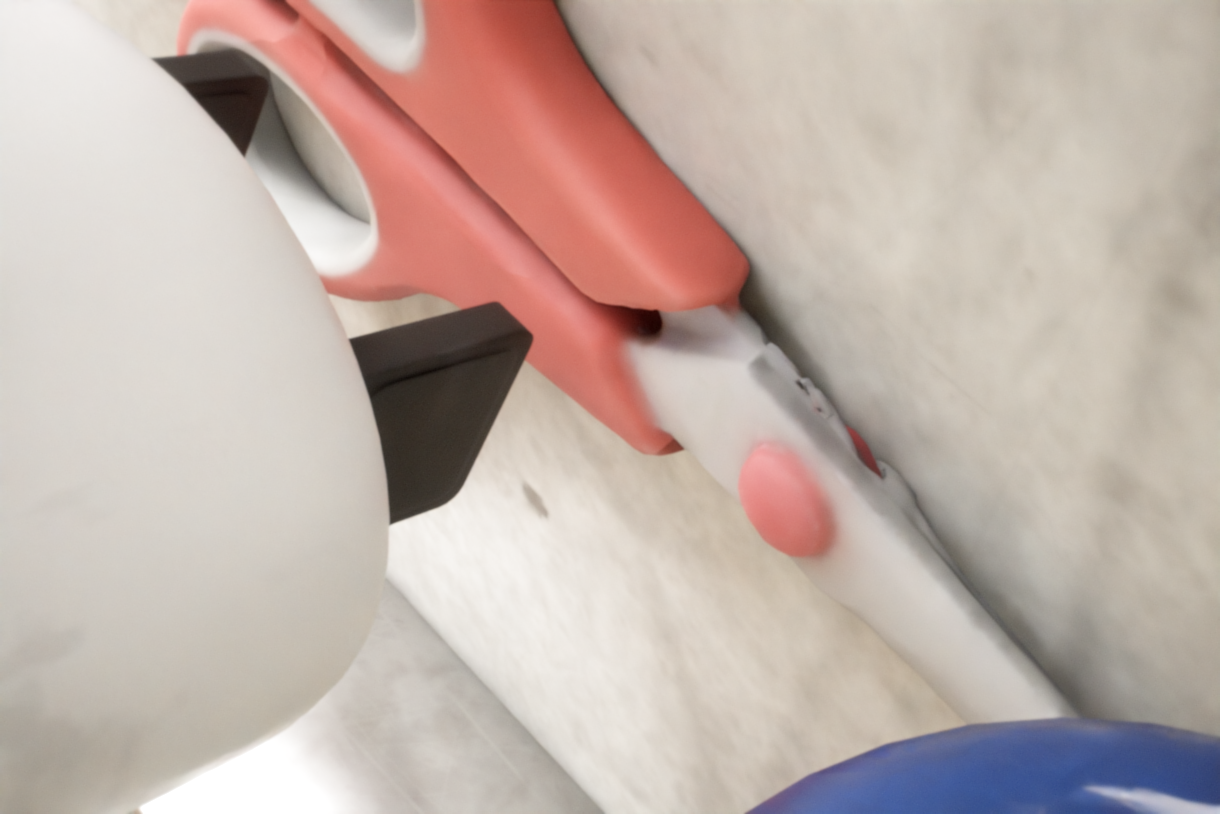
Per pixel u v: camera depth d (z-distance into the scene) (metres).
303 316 0.126
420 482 0.158
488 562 0.252
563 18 0.179
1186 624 0.147
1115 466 0.145
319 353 0.125
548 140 0.172
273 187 0.235
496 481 0.238
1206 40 0.121
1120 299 0.137
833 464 0.161
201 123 0.131
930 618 0.159
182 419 0.115
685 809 0.237
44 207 0.115
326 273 0.222
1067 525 0.153
